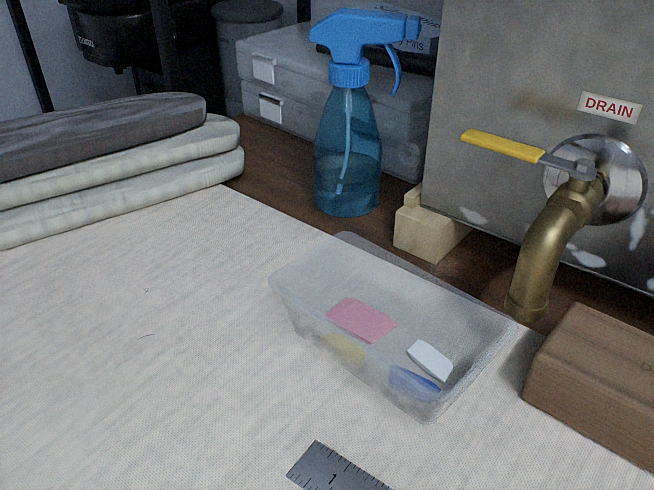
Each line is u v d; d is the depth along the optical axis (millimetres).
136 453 327
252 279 452
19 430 339
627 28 321
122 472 317
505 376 373
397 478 315
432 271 473
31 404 355
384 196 568
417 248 483
